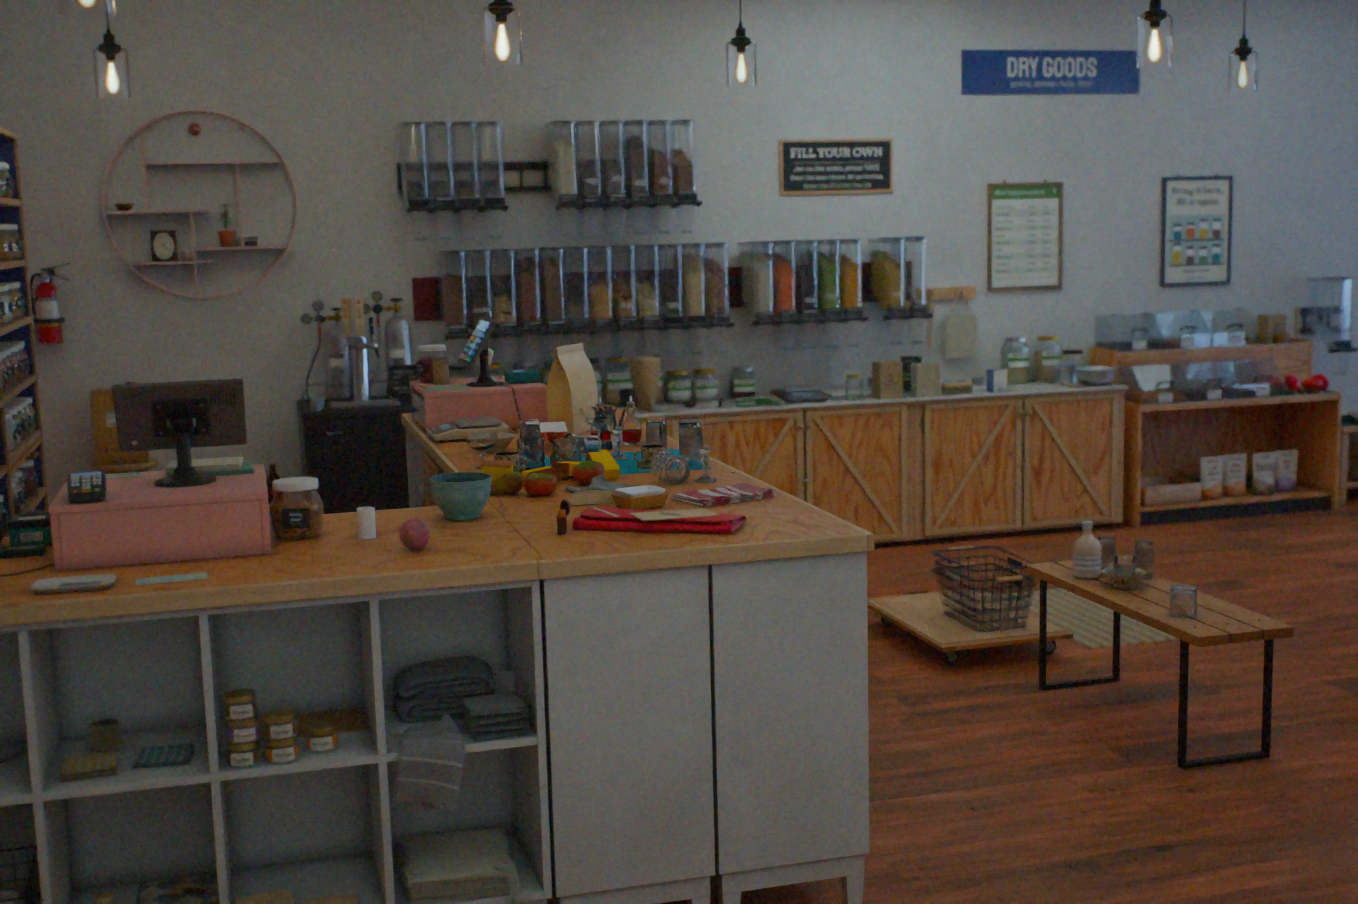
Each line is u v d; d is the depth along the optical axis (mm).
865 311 8712
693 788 3780
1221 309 9237
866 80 8532
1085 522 5613
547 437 5435
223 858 3500
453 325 7792
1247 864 4248
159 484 3831
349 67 7795
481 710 3648
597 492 4302
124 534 3644
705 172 8358
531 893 3705
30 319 6460
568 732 3675
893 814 4664
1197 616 5067
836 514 8253
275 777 3887
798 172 8489
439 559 3636
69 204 7533
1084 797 4761
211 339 7793
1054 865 4273
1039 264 8951
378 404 7523
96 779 3450
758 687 3790
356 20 7774
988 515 8495
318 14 7722
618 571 3640
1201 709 5563
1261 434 9483
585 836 3721
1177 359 8970
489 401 5886
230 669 3821
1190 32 9020
